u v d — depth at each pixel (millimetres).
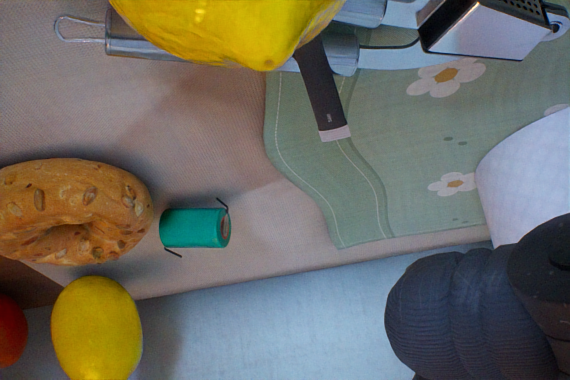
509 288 64
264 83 270
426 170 367
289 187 367
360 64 239
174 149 310
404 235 463
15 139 283
